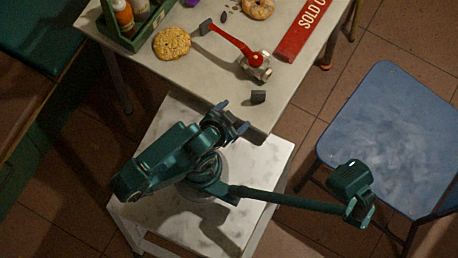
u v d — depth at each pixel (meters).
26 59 2.530
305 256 2.778
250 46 2.214
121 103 2.855
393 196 2.377
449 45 3.022
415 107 2.464
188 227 2.116
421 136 2.435
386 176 2.397
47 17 2.560
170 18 2.243
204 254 2.093
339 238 2.796
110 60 2.481
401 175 2.397
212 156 1.941
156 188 1.853
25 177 2.751
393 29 3.045
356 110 2.463
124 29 2.155
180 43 2.198
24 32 2.545
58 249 2.794
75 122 2.941
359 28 3.047
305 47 2.211
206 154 1.928
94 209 2.839
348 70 2.993
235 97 2.168
